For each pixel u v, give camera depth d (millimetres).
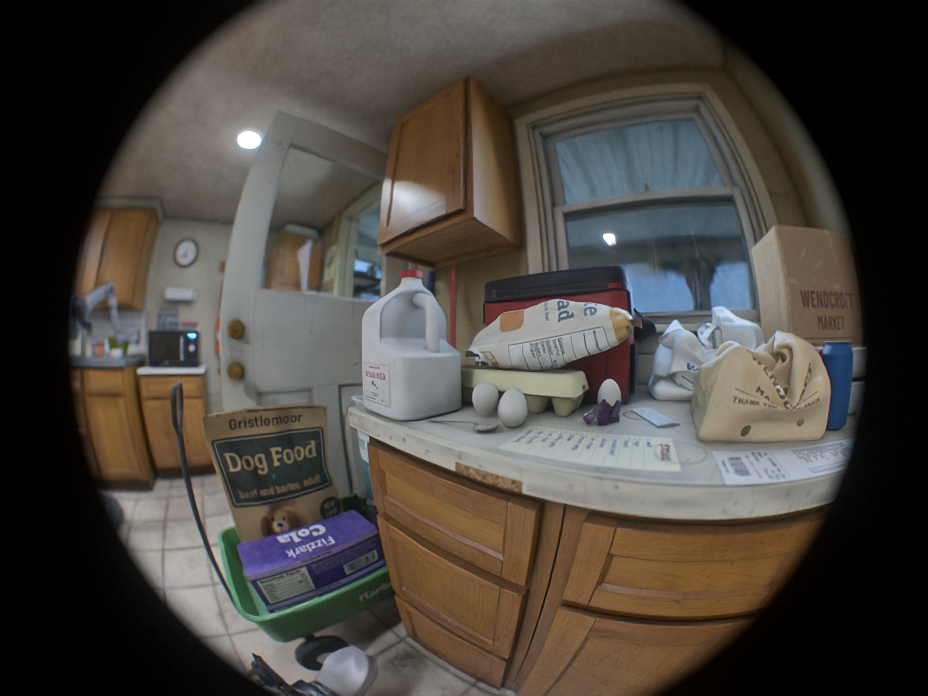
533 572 260
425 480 352
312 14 262
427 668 366
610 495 189
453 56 618
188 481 306
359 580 457
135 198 562
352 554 515
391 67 645
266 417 553
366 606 458
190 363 1157
